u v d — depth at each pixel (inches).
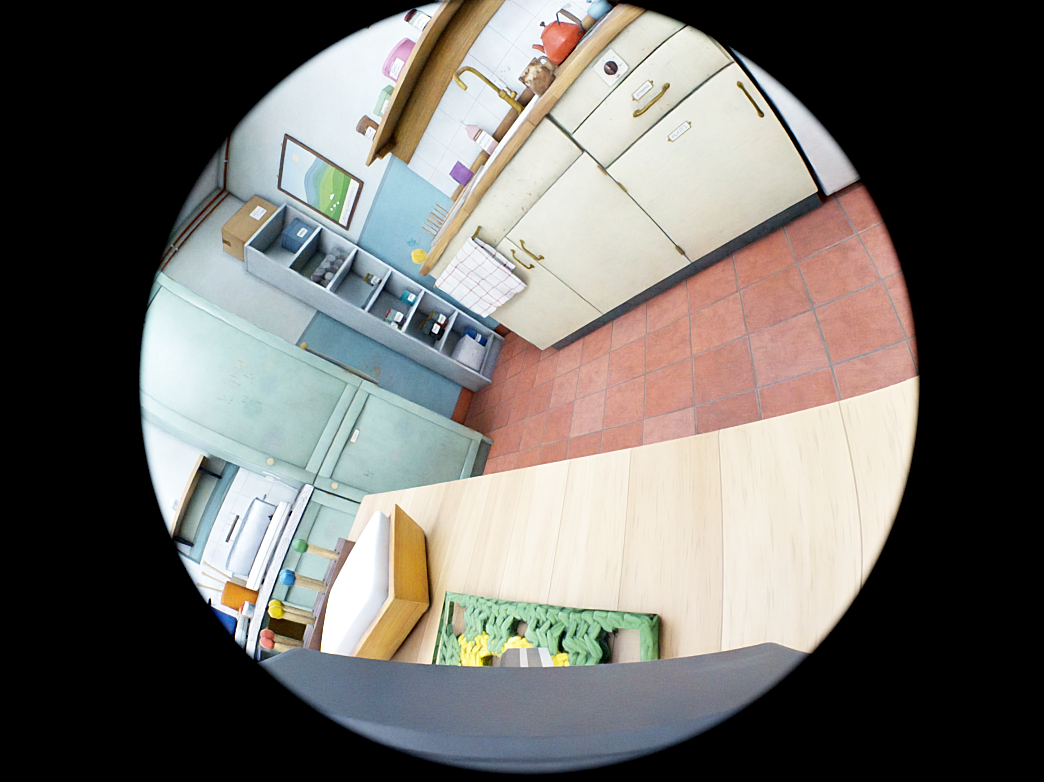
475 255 55.03
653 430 47.42
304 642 12.78
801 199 37.96
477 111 57.95
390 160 69.54
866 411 3.41
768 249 44.48
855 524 3.03
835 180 34.41
